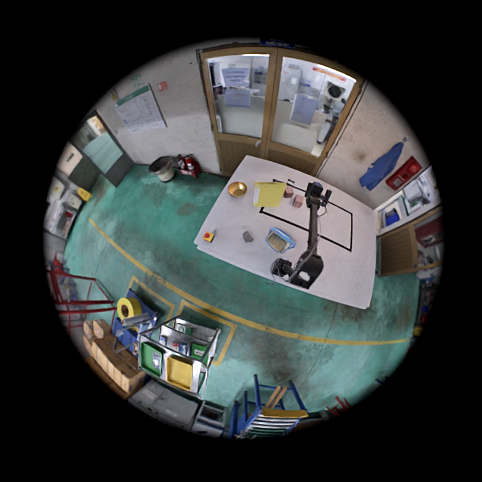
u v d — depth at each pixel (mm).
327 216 1111
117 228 1975
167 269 1732
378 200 1230
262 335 1440
